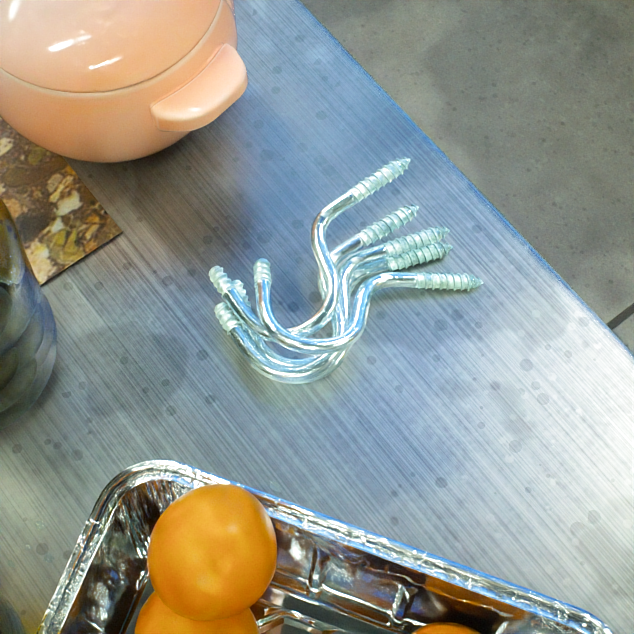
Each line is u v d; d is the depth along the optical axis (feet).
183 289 1.969
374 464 1.858
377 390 1.905
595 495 1.842
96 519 1.637
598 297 5.160
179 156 2.067
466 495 1.840
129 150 1.914
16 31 1.774
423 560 1.624
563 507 1.834
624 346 1.942
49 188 2.033
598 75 5.601
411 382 1.911
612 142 5.461
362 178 2.054
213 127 2.090
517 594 1.606
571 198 5.347
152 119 1.858
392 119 2.100
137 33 1.773
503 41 5.670
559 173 5.395
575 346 1.938
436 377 1.914
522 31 5.693
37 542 1.805
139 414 1.885
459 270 1.988
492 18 5.721
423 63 5.617
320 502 1.833
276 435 1.874
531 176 5.388
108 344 1.930
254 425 1.880
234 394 1.900
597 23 5.716
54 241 1.995
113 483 1.654
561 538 1.816
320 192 2.042
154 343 1.932
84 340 1.933
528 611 1.592
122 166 2.058
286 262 1.990
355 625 1.762
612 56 5.644
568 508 1.834
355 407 1.893
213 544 1.500
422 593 1.657
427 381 1.912
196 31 1.816
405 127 2.094
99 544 1.621
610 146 5.453
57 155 2.058
